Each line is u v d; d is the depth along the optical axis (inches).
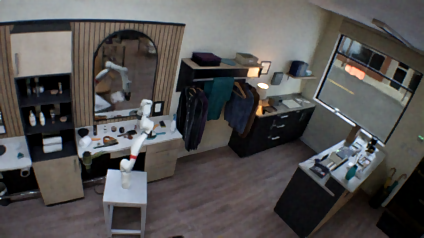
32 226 82.58
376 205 139.76
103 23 82.38
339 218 129.73
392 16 45.30
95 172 117.04
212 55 113.38
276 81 162.20
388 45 132.88
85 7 76.08
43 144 87.08
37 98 73.18
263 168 158.71
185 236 102.66
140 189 87.77
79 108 94.35
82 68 86.60
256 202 130.71
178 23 100.48
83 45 82.22
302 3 139.27
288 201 118.53
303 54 169.01
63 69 69.69
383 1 33.54
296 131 189.01
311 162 113.80
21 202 90.00
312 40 166.53
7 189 89.16
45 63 65.04
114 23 84.87
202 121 113.69
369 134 155.08
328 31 169.06
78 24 77.01
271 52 147.24
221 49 123.48
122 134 105.99
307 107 177.35
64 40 65.26
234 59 130.69
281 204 122.62
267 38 138.45
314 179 104.35
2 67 66.73
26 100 70.42
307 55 172.83
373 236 119.15
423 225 117.84
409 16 34.03
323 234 117.34
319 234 117.02
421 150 121.56
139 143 81.30
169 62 108.86
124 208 107.45
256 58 129.61
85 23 78.37
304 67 164.84
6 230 75.00
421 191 121.79
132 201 81.96
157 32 97.39
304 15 146.50
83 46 82.43
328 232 119.01
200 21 107.35
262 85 150.15
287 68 166.35
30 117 74.85
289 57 160.90
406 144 130.37
